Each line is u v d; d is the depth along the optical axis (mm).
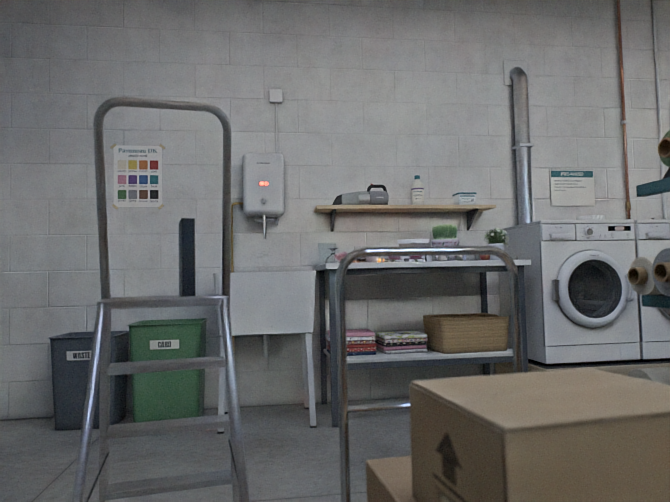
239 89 3438
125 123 3327
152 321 3235
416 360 2934
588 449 661
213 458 2381
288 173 3454
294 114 3480
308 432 2748
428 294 3543
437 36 3649
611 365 2991
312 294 2844
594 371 983
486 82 3681
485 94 3676
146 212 3316
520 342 1370
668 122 3864
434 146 3604
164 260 3316
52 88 3277
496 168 3658
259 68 3464
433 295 3548
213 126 3403
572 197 3717
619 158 3794
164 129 3359
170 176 3348
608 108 3802
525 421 662
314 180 3476
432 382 913
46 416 3173
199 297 1301
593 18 3823
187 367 1503
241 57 3451
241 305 2786
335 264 2836
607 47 3827
